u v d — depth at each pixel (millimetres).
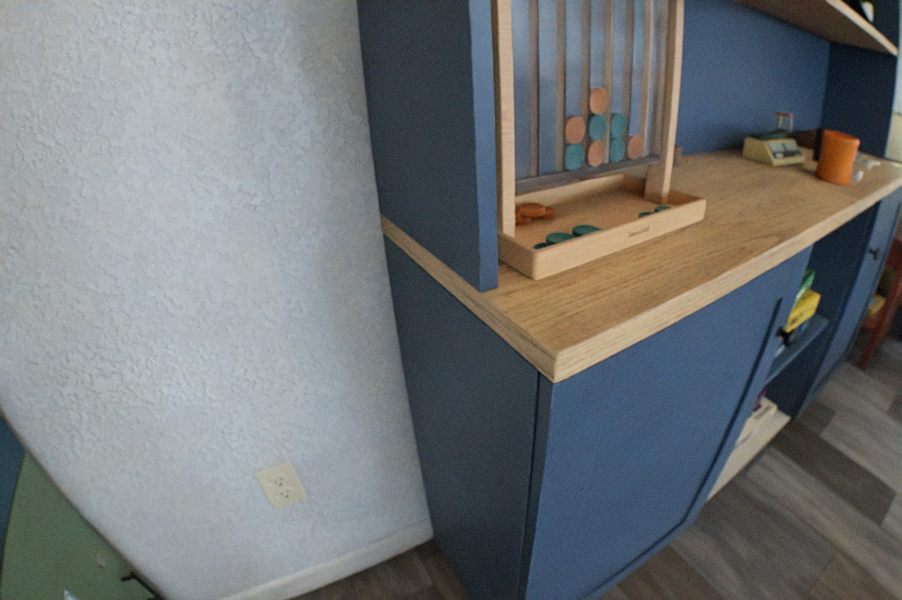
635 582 885
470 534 694
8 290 385
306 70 482
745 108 917
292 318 617
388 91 448
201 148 460
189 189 473
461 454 593
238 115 466
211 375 586
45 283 413
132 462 568
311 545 849
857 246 844
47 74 324
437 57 336
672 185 672
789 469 1086
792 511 963
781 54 915
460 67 311
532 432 384
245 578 798
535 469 403
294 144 516
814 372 1040
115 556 578
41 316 423
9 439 409
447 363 530
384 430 804
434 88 357
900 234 1174
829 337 978
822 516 922
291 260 581
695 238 483
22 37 285
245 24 422
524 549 494
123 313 485
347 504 845
